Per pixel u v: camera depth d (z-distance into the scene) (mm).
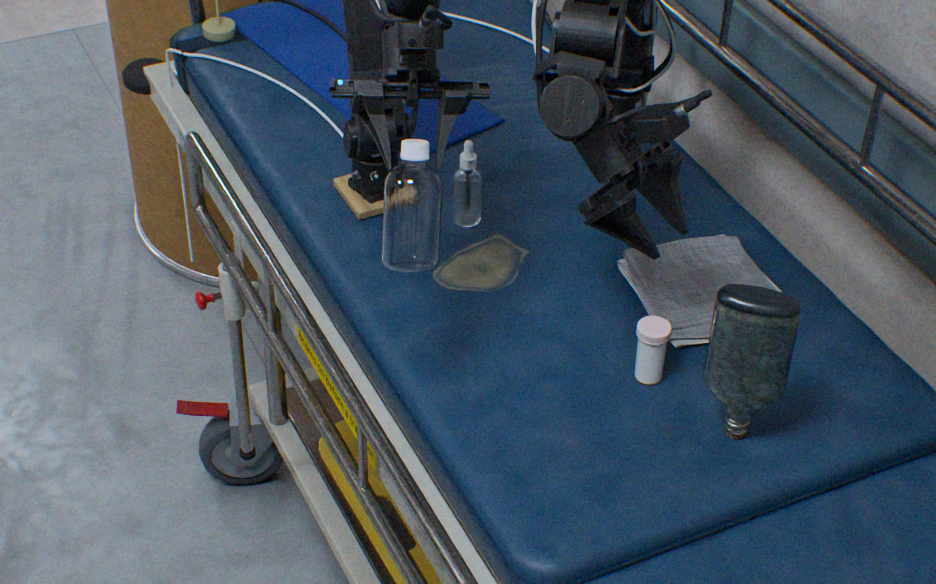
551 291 1911
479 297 1900
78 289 3124
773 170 2267
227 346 2997
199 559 2588
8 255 3205
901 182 1972
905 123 1969
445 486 1721
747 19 2187
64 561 2583
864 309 2155
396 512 2405
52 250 3219
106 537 2623
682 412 1749
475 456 1691
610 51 1610
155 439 2801
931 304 2019
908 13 1911
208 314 3069
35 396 2884
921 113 1762
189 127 2321
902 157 1957
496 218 2025
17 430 2816
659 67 2044
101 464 2753
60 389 2899
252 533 2632
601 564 1592
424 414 1748
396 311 1878
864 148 1880
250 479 2704
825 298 1912
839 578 1570
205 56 2320
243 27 2382
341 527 2381
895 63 1957
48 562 2581
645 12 2259
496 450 1699
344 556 2337
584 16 1610
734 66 2082
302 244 2007
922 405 1765
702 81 2380
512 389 1774
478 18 2425
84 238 3252
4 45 3839
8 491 2702
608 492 1653
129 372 2937
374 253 1965
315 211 2034
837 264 2184
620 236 1643
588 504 1640
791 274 1944
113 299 3101
